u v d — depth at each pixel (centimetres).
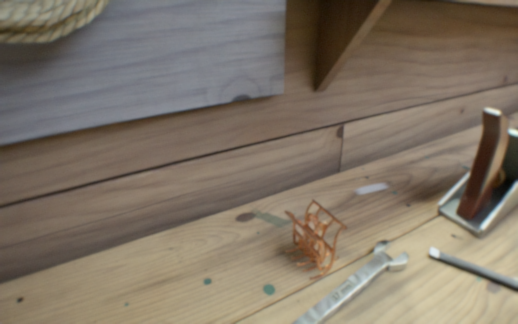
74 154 32.4
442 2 54.1
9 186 30.1
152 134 36.0
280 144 45.8
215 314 28.1
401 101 56.6
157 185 38.3
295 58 42.5
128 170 35.9
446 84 62.3
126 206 37.1
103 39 28.7
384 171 51.2
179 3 31.0
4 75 25.5
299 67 43.2
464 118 70.3
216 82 35.7
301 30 41.5
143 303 29.0
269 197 44.6
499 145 36.3
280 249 35.5
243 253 34.9
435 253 33.8
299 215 40.9
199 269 32.8
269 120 43.5
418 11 51.6
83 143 32.5
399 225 39.1
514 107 83.1
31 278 31.1
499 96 76.3
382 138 57.2
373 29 47.8
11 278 32.8
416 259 33.9
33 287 30.1
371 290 30.4
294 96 44.4
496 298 29.1
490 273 30.9
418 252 34.8
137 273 32.2
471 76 66.4
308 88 45.1
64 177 32.6
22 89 26.6
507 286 30.3
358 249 35.4
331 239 36.9
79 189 33.9
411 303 29.0
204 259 34.1
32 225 32.4
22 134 27.6
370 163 53.6
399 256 33.2
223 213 41.3
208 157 40.8
